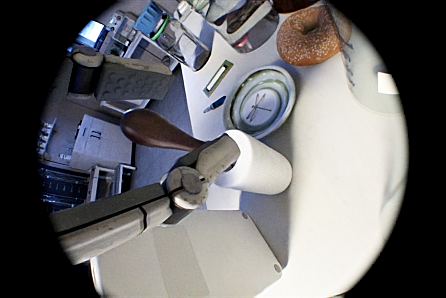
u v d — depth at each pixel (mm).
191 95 330
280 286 134
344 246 112
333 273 111
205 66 324
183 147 148
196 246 101
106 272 59
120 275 62
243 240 135
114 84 57
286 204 153
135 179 2394
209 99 283
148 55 2405
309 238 131
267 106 186
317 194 137
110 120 3107
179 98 2084
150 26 243
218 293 83
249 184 113
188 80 358
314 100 159
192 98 324
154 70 68
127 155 2497
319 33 142
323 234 125
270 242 152
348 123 133
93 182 2045
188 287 76
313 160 146
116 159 2324
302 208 142
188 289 76
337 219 121
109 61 53
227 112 215
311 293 116
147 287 65
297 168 154
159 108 2462
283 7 201
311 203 138
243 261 115
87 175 2272
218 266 99
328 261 116
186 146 149
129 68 58
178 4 1923
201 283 83
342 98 141
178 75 2318
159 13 238
